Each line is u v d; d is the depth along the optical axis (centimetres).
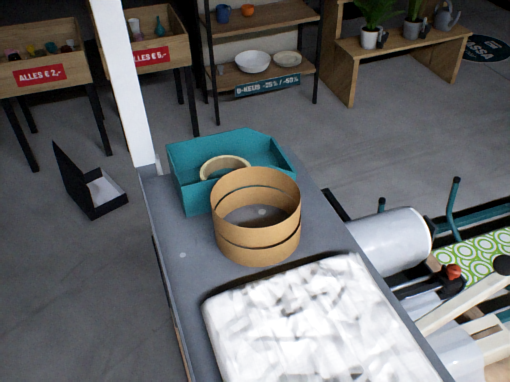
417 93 366.7
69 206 279.0
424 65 399.6
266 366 55.0
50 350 210.6
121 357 207.4
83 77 273.8
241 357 56.2
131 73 71.8
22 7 508.6
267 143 89.1
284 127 336.5
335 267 65.5
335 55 352.0
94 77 394.3
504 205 246.7
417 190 284.2
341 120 341.6
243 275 68.8
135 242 256.9
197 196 75.5
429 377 54.2
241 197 78.1
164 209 79.4
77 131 336.4
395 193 282.6
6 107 270.4
